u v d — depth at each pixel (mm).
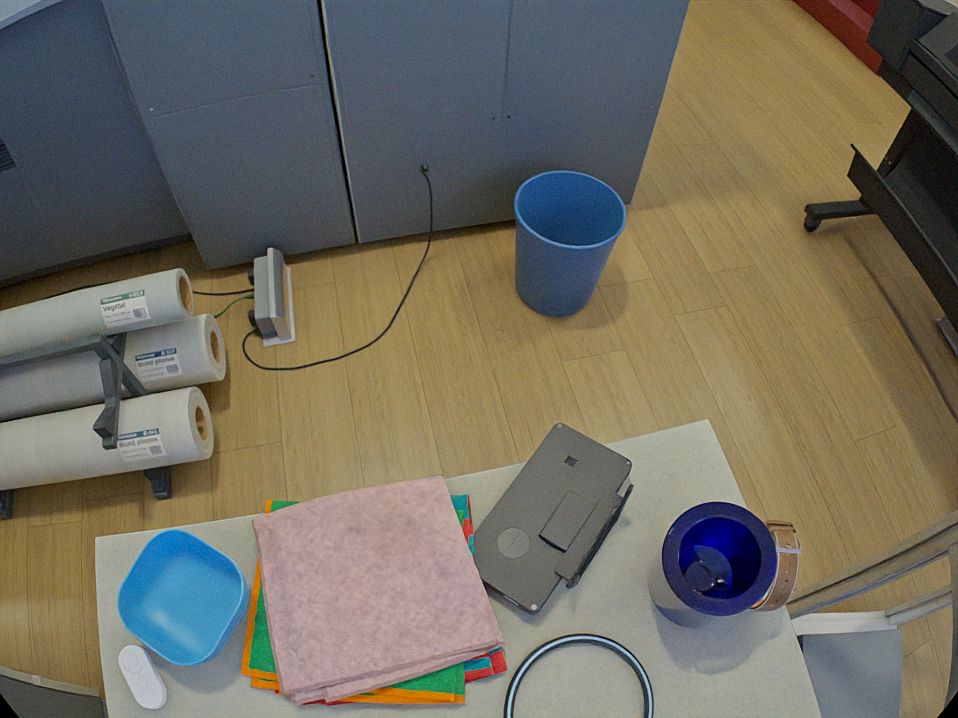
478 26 1246
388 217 1692
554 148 1616
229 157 1373
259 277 1596
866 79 2675
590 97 1487
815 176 2116
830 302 1755
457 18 1218
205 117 1259
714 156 2130
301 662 408
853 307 1749
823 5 2941
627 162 1722
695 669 429
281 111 1308
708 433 549
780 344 1655
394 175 1567
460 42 1272
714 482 522
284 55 1189
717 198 1994
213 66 1158
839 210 1848
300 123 1351
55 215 1473
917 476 1419
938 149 1467
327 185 1535
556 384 1557
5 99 1116
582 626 450
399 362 1577
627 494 474
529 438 1469
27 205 1406
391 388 1533
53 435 1162
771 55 2673
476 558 464
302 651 411
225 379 1528
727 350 1635
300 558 450
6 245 1486
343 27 1171
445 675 412
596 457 512
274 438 1442
